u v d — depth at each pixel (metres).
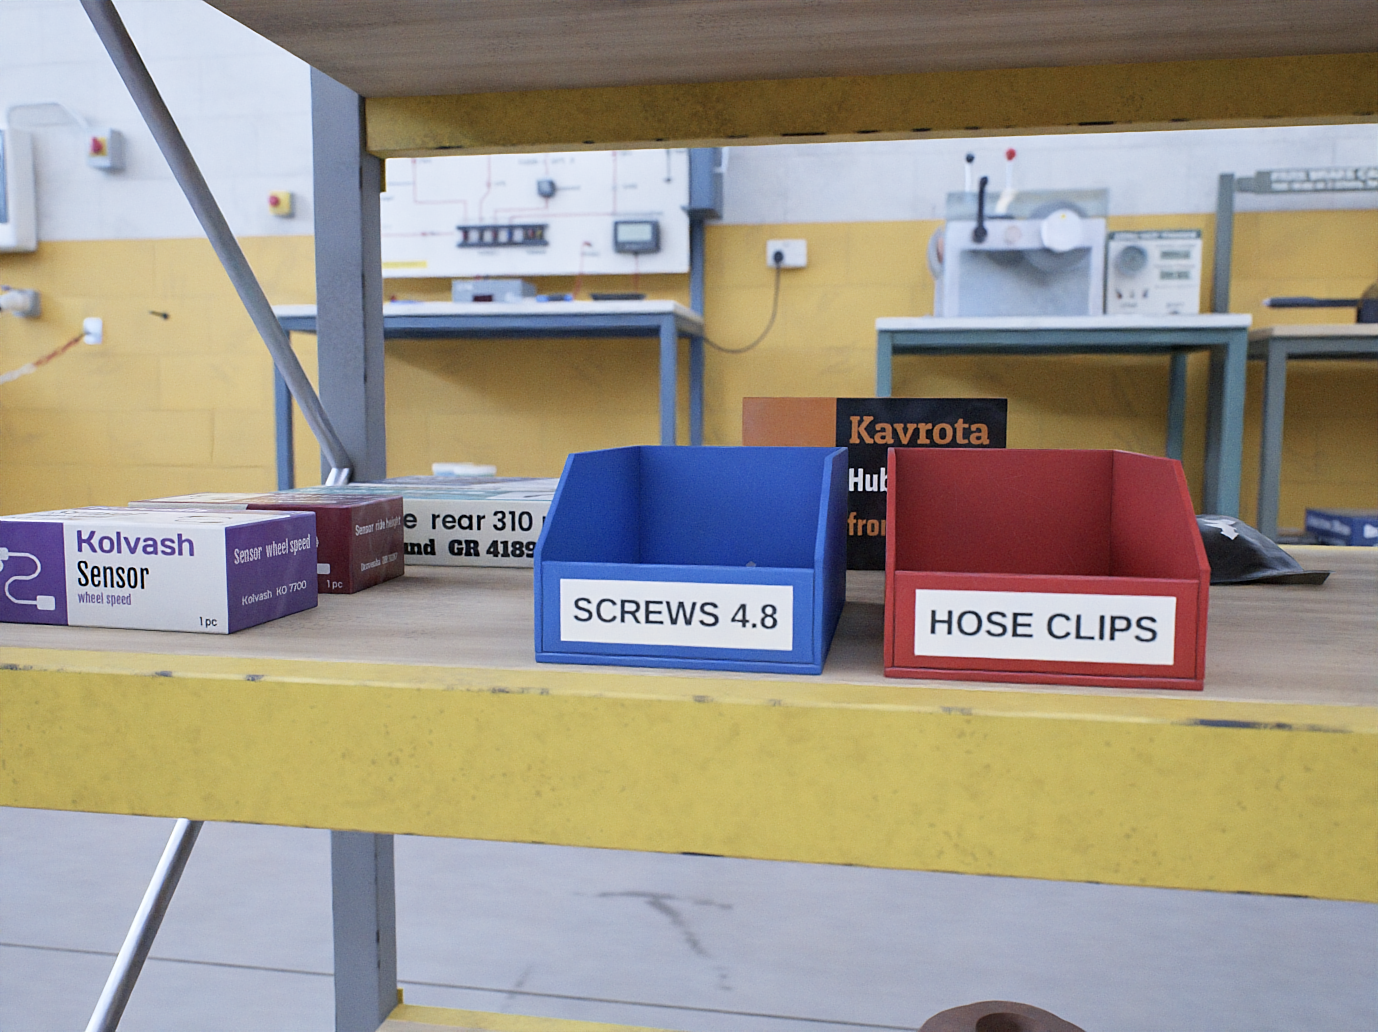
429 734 0.394
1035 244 3.009
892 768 0.367
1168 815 0.354
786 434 0.665
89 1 0.596
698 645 0.410
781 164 3.629
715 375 3.727
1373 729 0.342
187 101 3.952
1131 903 1.439
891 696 0.377
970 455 0.541
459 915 1.399
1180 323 2.835
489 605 0.546
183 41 3.934
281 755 0.404
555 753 0.387
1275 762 0.347
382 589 0.592
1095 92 0.777
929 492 0.546
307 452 3.995
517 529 0.670
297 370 0.803
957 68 0.784
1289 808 0.348
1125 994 1.215
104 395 4.109
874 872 1.533
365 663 0.423
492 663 0.422
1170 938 1.344
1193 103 0.767
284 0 0.657
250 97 3.911
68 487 4.168
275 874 1.519
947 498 0.545
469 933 1.351
